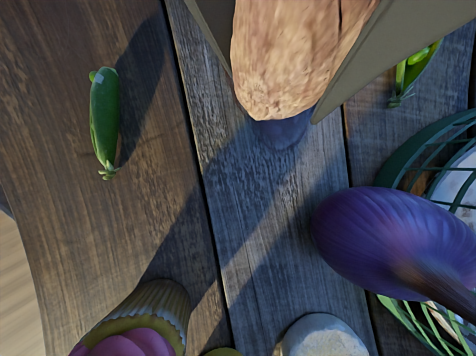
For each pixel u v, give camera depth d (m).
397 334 0.127
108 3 0.089
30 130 0.089
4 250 0.136
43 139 0.089
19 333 0.142
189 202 0.101
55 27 0.087
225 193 0.104
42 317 0.096
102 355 0.063
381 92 0.113
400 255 0.063
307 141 0.108
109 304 0.099
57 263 0.094
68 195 0.093
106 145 0.082
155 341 0.070
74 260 0.095
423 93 0.117
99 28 0.089
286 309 0.115
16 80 0.087
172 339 0.075
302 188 0.110
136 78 0.093
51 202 0.092
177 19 0.093
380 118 0.114
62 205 0.093
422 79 0.116
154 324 0.074
